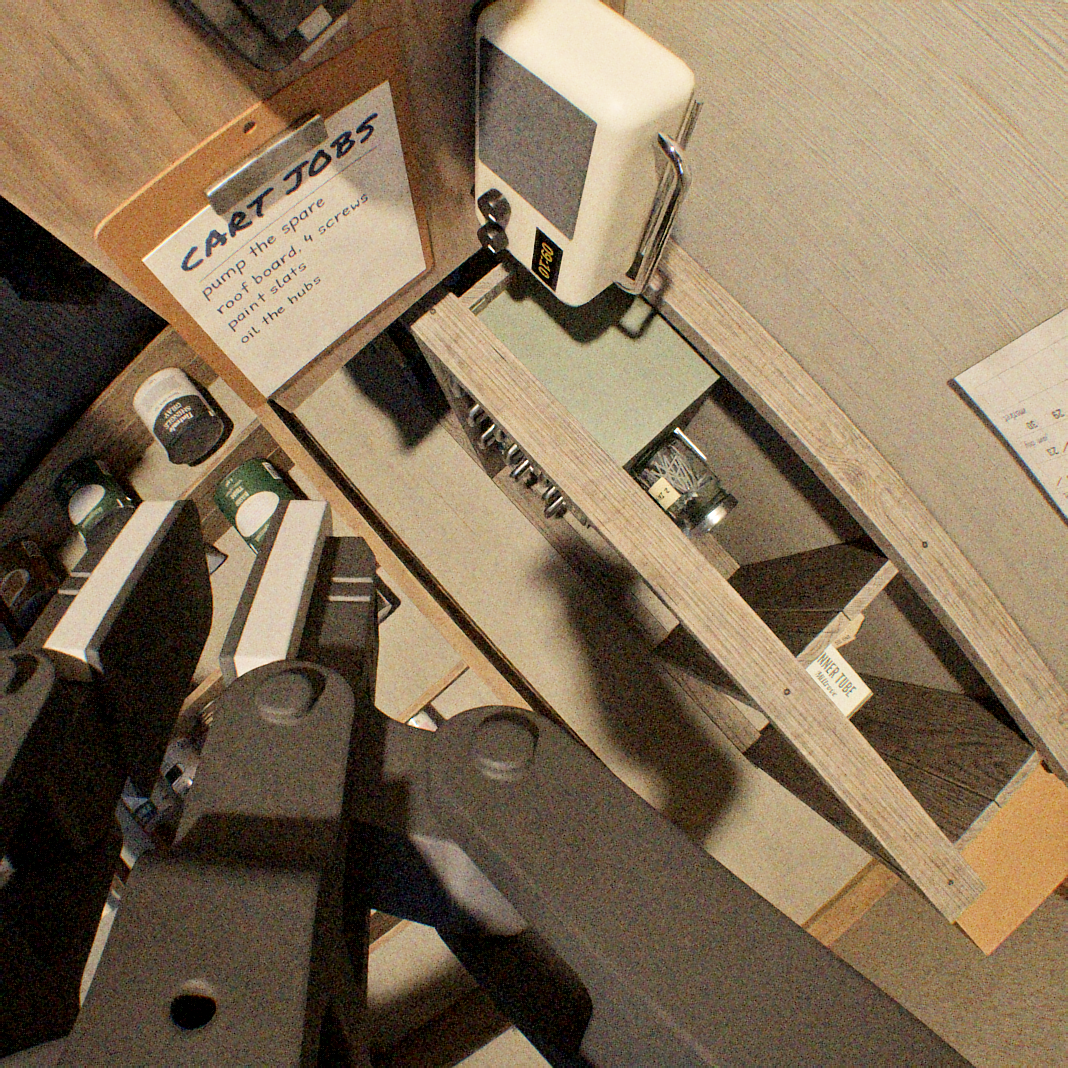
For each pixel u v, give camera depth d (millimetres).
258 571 77
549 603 1770
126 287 400
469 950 58
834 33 382
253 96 351
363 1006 53
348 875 59
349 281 593
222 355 541
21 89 249
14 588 1574
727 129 558
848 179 486
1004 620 730
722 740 1716
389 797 56
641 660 1746
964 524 704
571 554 1703
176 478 1847
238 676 65
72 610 67
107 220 342
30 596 1577
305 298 564
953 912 695
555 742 57
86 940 55
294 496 1634
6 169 271
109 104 286
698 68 519
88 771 60
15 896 54
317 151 427
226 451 1512
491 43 402
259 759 52
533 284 865
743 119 530
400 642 1775
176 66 296
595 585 1693
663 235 491
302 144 401
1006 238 395
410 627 1778
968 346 509
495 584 1781
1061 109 302
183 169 356
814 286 640
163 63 289
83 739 60
